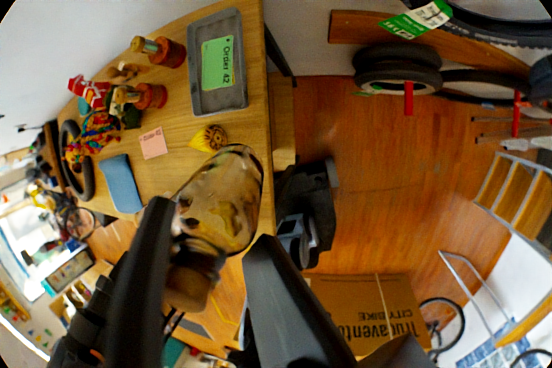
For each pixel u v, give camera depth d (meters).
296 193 1.051
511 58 0.149
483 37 0.116
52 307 1.351
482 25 0.112
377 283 1.284
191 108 0.314
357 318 1.018
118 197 0.478
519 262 0.667
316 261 1.048
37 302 1.425
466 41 0.205
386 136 0.977
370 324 0.948
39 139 0.448
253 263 0.070
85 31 0.150
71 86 0.219
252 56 0.256
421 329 0.782
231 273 1.778
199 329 2.952
